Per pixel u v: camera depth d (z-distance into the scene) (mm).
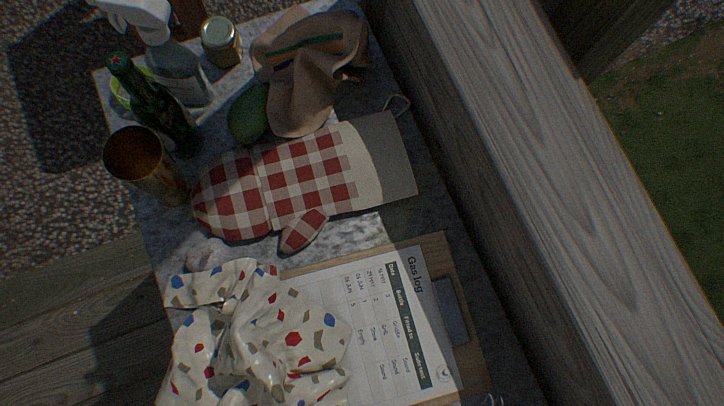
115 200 1517
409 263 676
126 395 1379
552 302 514
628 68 1702
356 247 684
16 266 1457
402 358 645
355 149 689
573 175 521
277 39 713
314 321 614
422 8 565
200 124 720
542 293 576
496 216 621
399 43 725
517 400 642
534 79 548
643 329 484
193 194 674
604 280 495
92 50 1640
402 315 658
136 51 1645
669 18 1756
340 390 624
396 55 757
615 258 501
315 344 612
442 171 751
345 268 671
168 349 1413
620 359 476
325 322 626
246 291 551
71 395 1373
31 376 1382
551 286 503
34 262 1461
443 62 553
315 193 674
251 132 674
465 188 686
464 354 650
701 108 1674
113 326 1423
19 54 1626
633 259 501
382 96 743
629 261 501
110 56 496
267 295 556
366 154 687
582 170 523
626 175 524
